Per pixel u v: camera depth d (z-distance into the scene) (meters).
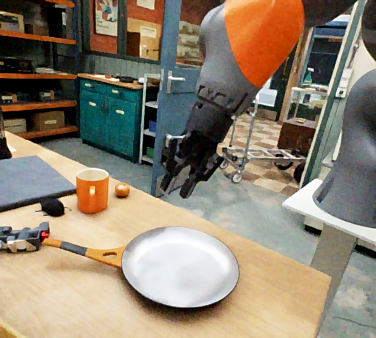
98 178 0.772
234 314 0.493
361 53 2.237
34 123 3.485
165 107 2.233
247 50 0.428
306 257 1.999
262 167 3.623
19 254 0.567
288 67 6.336
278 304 0.525
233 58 0.437
